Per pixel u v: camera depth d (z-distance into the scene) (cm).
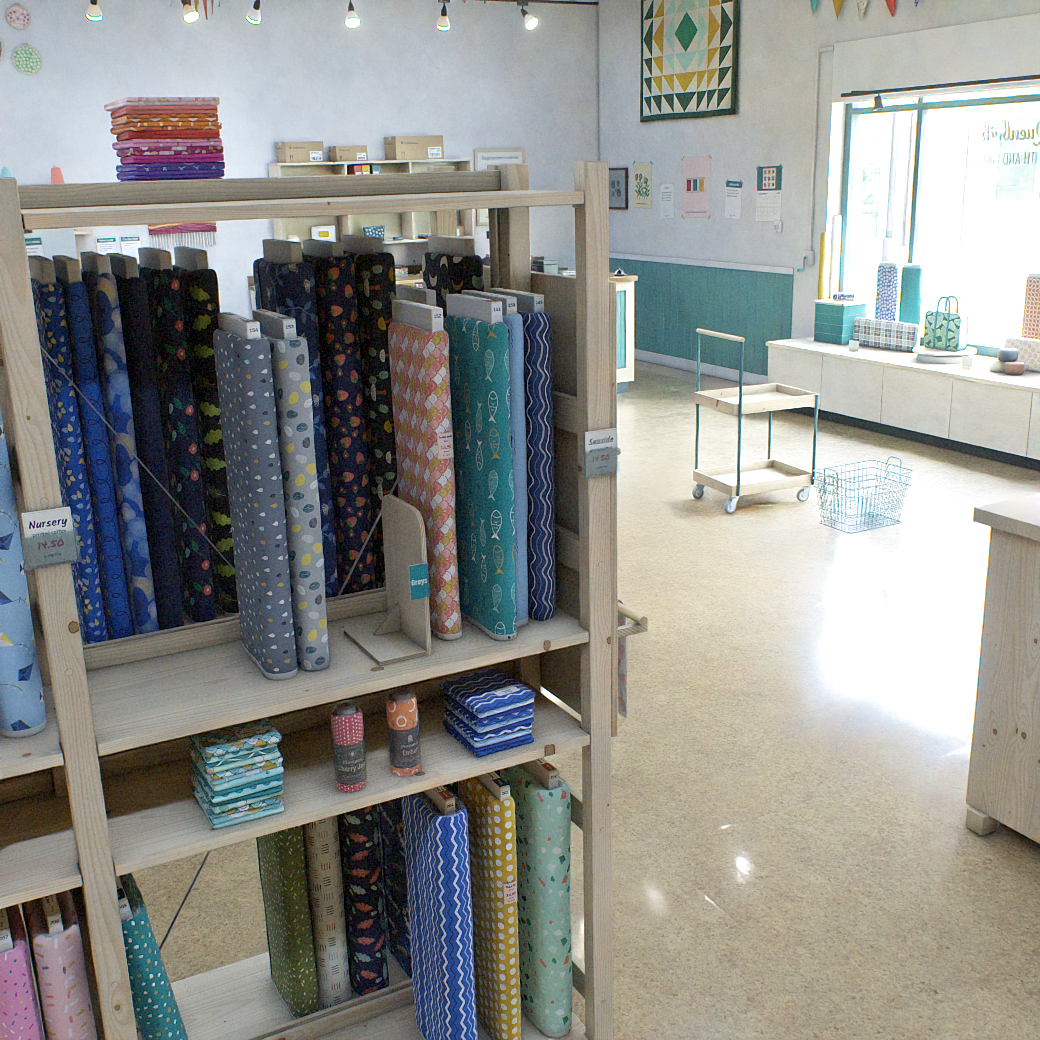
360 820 235.8
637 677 437.7
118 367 193.6
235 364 180.9
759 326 983.1
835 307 866.0
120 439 193.5
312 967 239.3
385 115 1048.5
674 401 943.4
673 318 1088.1
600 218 190.6
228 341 182.5
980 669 322.2
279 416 184.7
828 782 359.9
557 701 420.0
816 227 907.3
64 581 165.0
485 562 204.8
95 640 203.6
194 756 193.3
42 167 931.4
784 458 752.6
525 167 211.3
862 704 410.6
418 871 223.2
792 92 907.2
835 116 876.7
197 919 302.6
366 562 223.0
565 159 1140.3
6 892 172.6
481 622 210.3
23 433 157.9
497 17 1074.7
